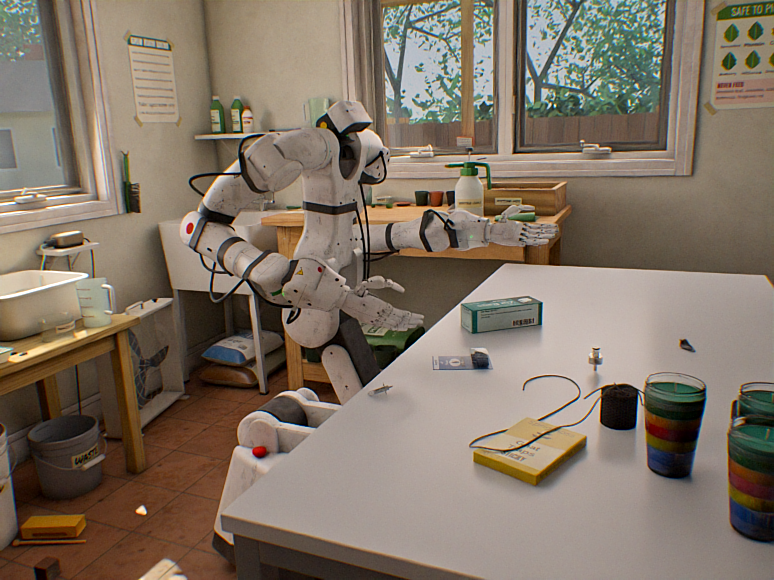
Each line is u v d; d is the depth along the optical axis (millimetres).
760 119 2577
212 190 1488
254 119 3495
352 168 1670
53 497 2300
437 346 1524
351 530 827
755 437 773
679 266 2824
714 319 1652
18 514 2217
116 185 2946
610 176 2849
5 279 2411
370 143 1724
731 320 1639
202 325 3608
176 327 3109
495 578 728
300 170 1452
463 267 3221
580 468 956
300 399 1972
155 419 2937
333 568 828
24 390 2589
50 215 2639
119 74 2945
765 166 2608
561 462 963
